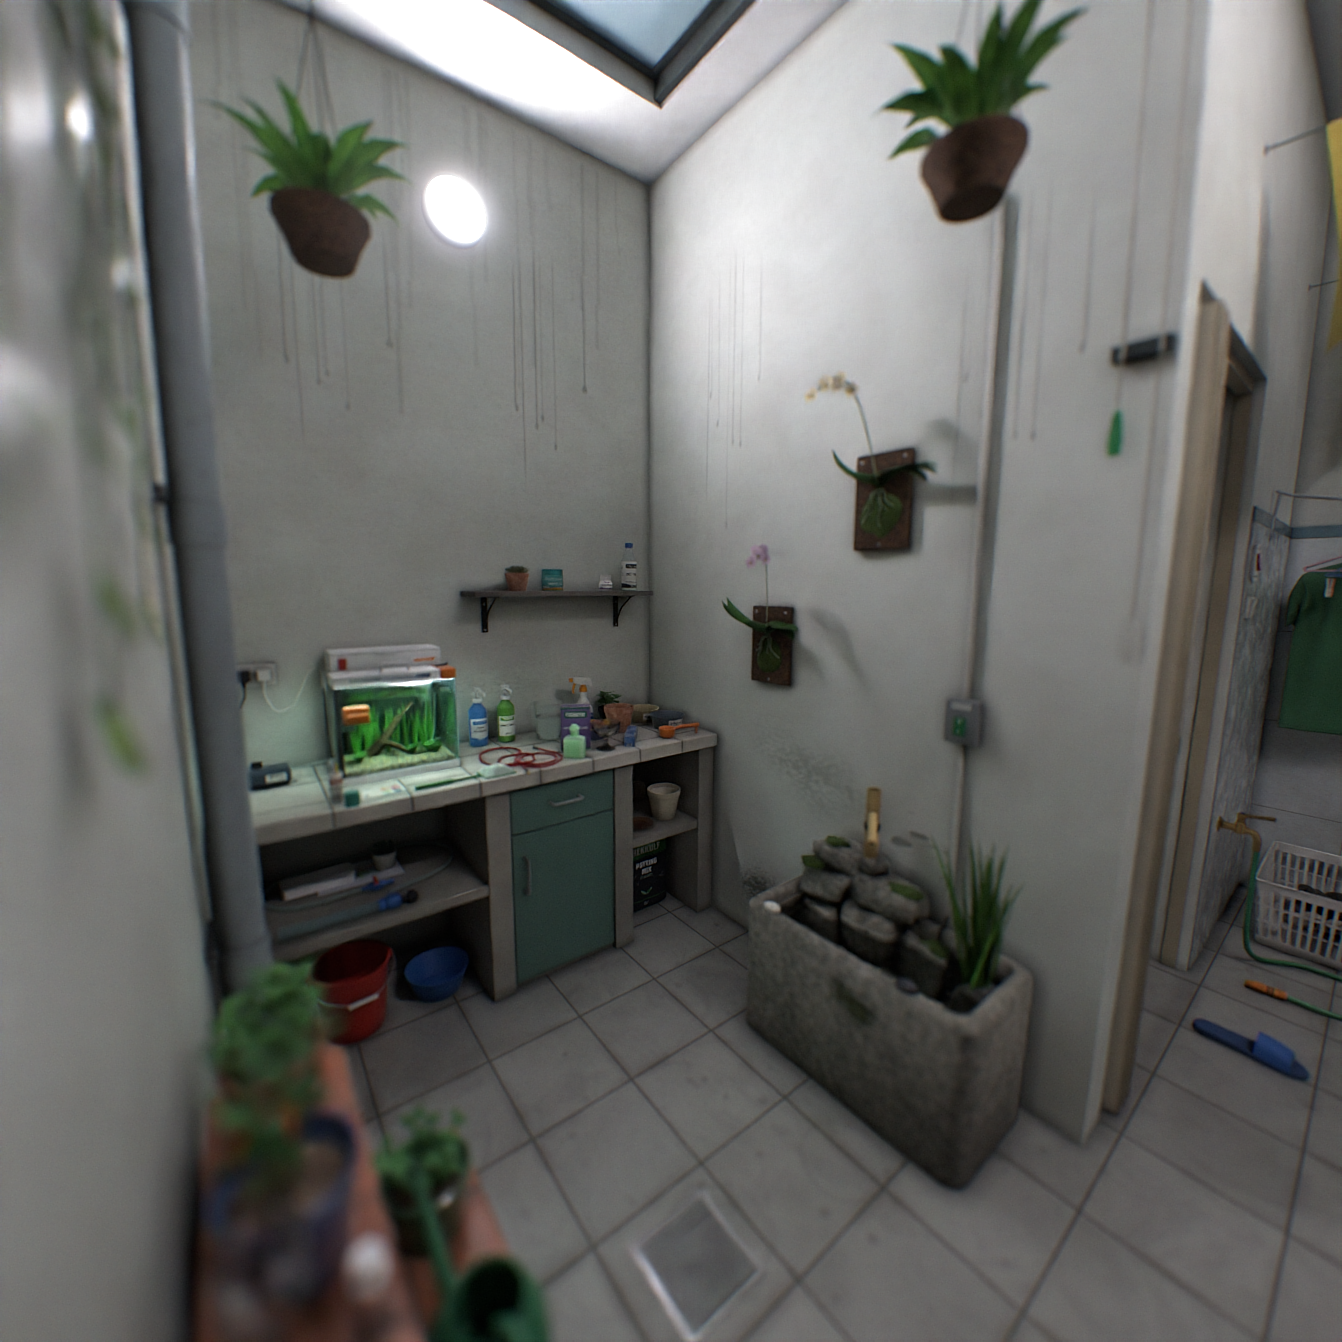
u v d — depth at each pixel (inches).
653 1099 60.19
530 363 86.74
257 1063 28.24
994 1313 41.76
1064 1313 41.66
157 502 44.23
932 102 44.30
